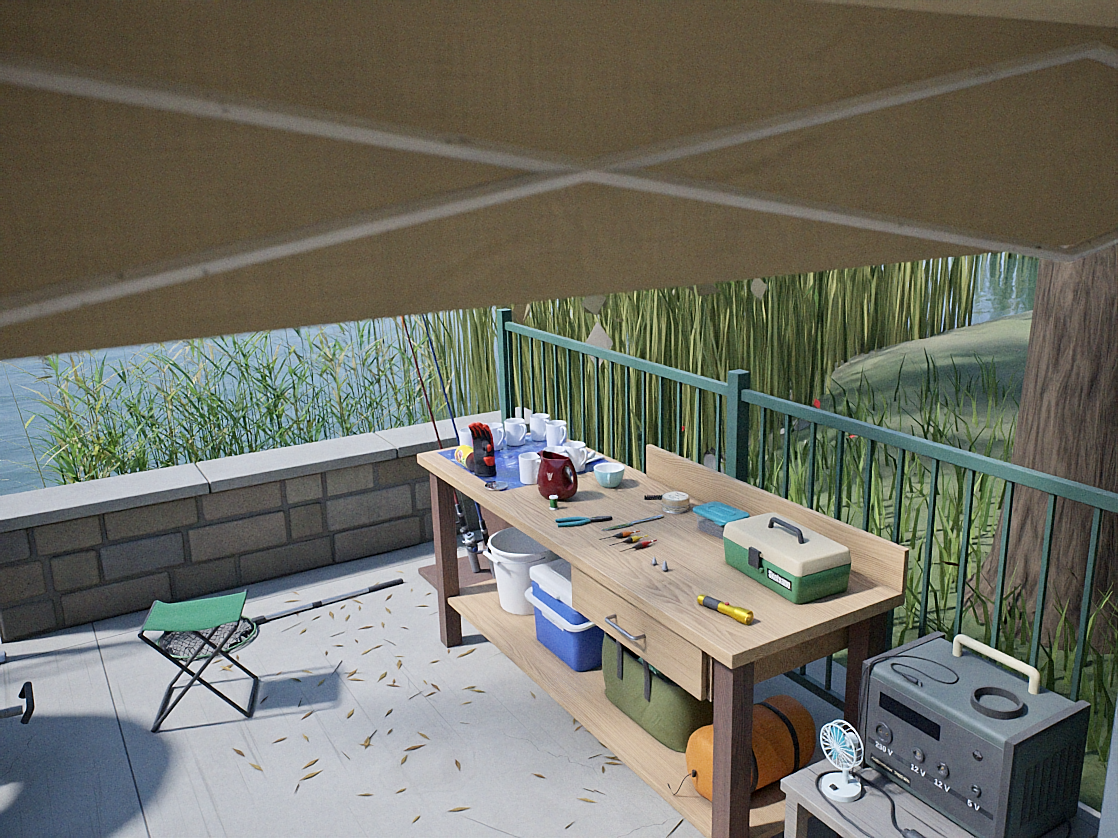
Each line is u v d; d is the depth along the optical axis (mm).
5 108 458
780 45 695
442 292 600
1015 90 840
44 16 458
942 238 781
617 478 3323
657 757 2822
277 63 518
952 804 2107
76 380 5952
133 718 3481
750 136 653
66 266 486
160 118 494
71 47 466
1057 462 3847
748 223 715
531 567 3463
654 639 2522
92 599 4188
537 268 632
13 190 467
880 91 710
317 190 544
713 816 2449
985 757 2010
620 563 2728
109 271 470
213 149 510
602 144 636
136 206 497
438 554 3848
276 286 544
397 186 569
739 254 718
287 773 3149
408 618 4193
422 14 553
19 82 430
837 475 3073
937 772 2121
